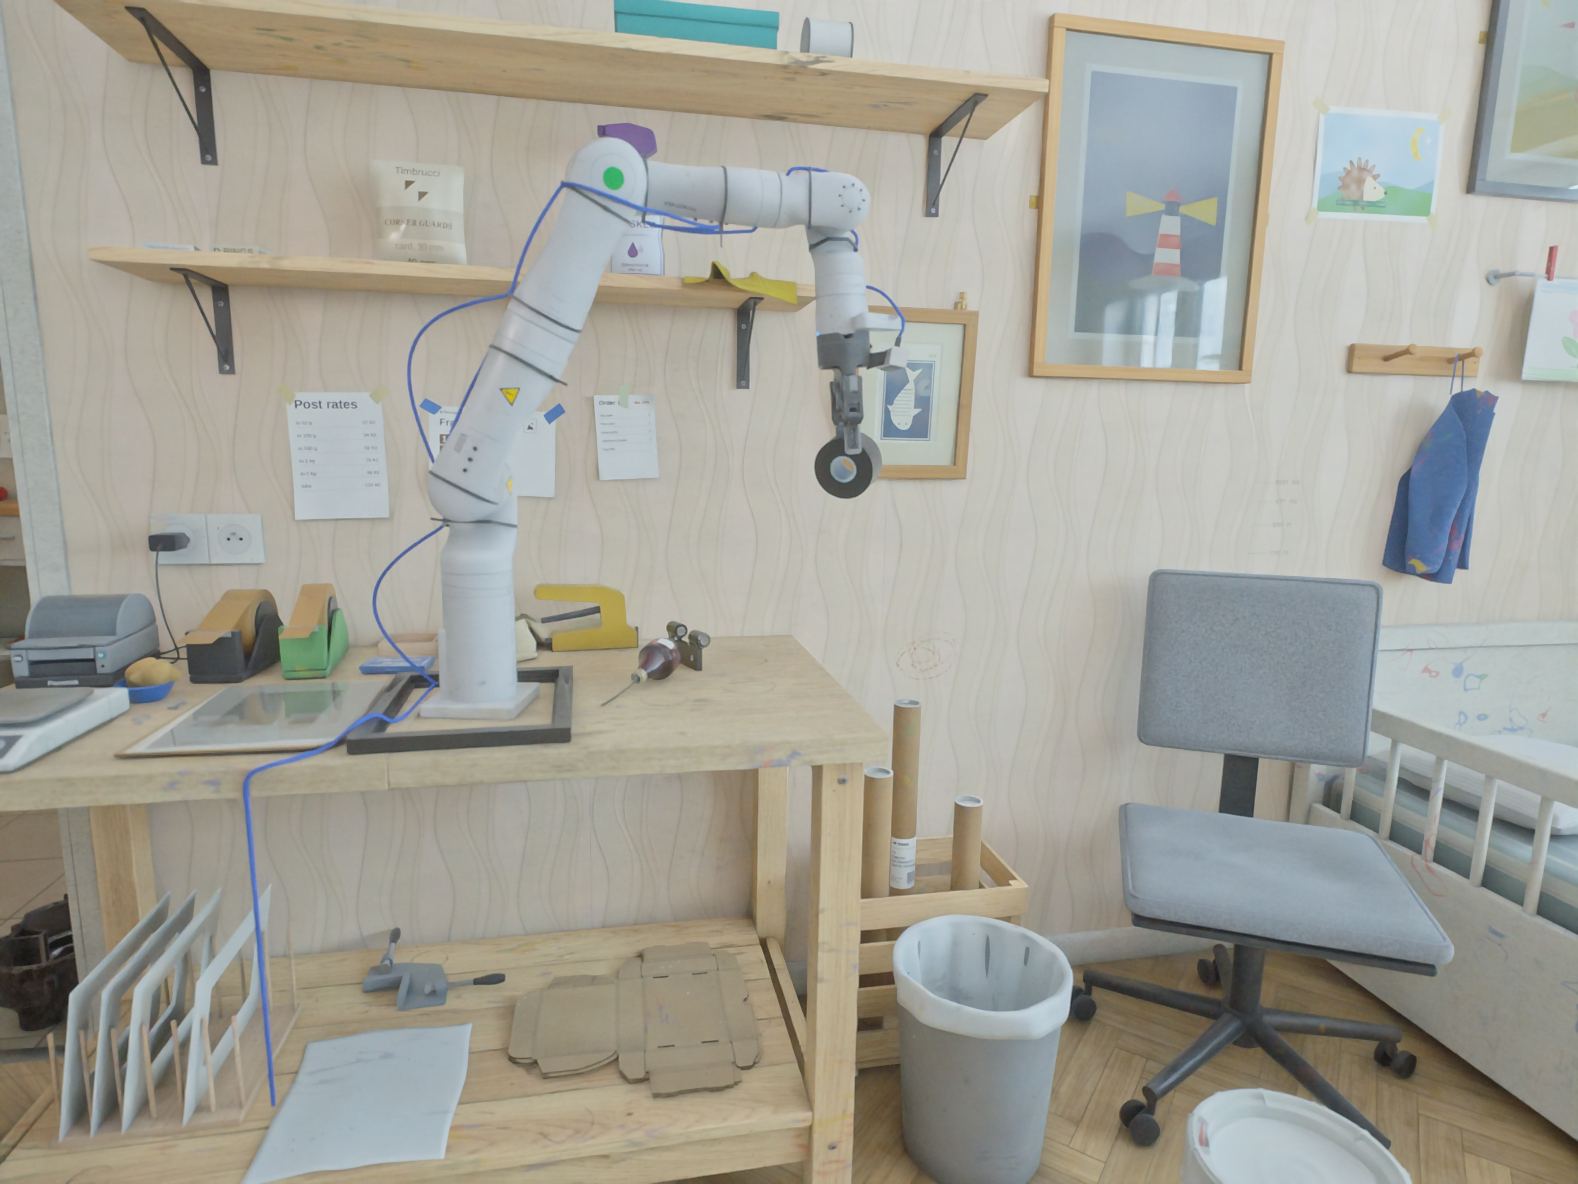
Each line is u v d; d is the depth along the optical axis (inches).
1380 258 73.39
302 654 53.08
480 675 46.79
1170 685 70.37
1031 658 73.02
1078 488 71.36
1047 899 77.14
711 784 69.26
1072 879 77.32
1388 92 71.10
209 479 58.77
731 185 45.27
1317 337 73.43
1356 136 71.12
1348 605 66.38
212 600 60.01
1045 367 68.21
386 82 56.47
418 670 48.52
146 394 57.24
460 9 57.21
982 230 66.37
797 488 66.77
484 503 45.03
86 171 54.63
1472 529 76.56
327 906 64.89
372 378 59.73
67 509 57.41
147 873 60.12
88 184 54.76
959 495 69.44
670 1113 49.40
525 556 63.63
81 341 56.05
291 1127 47.82
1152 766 77.06
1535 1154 57.86
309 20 48.20
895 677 70.88
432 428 60.95
